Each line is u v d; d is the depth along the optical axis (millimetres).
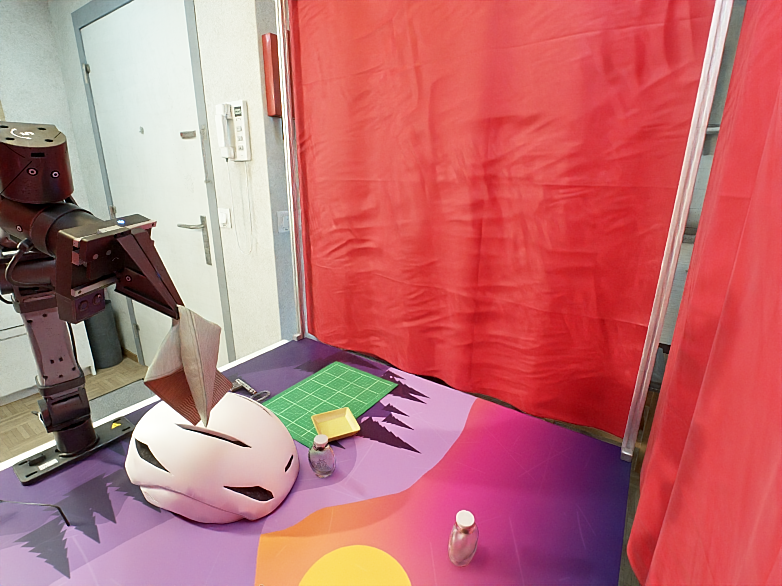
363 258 1075
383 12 864
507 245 819
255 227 1564
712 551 270
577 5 639
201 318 434
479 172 803
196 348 412
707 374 323
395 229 970
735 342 284
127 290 412
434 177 879
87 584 495
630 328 730
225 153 1467
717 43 535
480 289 871
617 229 696
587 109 667
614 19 620
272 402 898
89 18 1917
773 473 195
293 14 1010
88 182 2401
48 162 360
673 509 350
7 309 2040
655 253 676
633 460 1756
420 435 792
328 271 1135
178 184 1819
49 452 716
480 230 835
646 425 1614
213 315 1923
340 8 913
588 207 708
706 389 320
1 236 543
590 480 675
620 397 769
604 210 698
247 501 573
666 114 620
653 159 645
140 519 592
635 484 1618
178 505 564
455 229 873
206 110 1564
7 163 343
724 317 307
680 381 448
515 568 523
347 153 1004
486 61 745
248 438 597
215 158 1605
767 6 352
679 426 444
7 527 572
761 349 248
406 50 840
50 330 632
